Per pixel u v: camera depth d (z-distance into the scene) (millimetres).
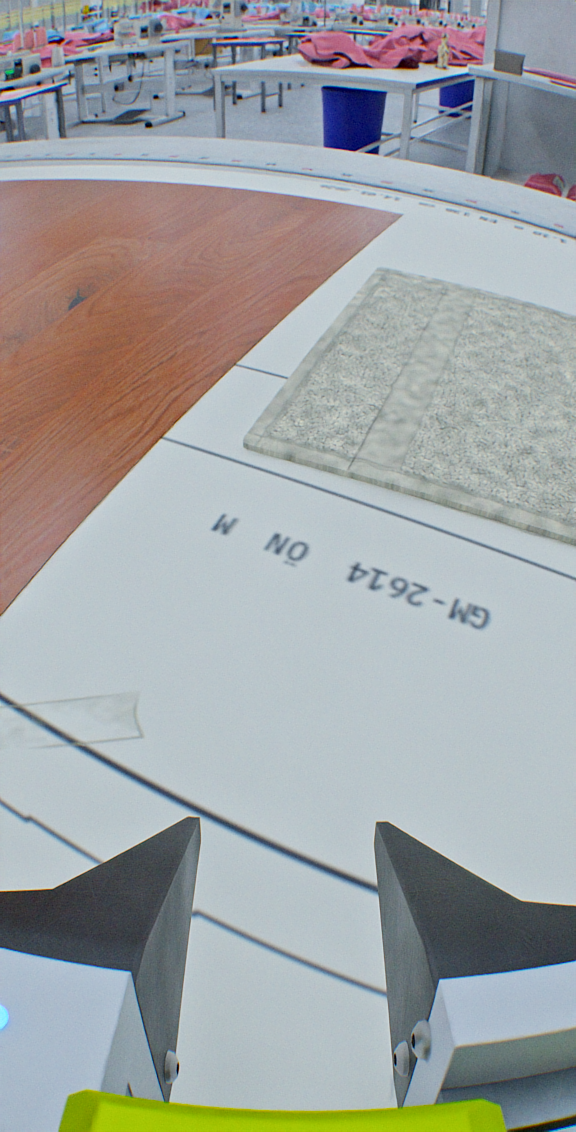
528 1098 52
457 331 424
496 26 2327
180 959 94
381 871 114
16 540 298
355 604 280
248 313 439
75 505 314
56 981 59
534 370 397
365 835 214
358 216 579
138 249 523
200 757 233
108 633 267
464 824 216
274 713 246
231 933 190
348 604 280
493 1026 55
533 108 2604
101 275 489
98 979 61
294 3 5700
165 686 252
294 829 215
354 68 2248
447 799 223
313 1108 148
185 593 282
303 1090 153
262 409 366
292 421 353
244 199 612
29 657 257
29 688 248
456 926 78
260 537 303
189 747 235
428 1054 62
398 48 2429
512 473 330
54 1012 54
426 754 235
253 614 275
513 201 655
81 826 212
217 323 430
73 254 524
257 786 226
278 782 227
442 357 400
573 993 59
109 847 207
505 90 2504
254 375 389
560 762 231
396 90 2035
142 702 247
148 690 250
